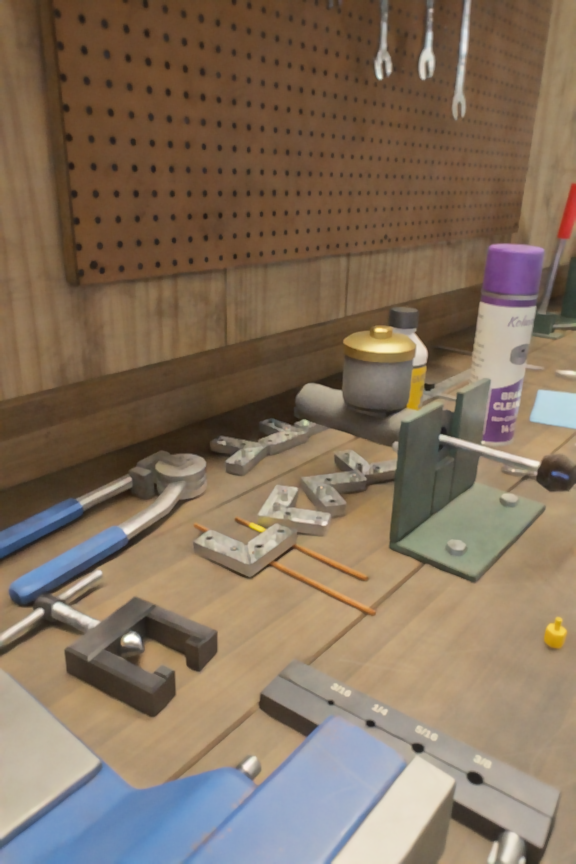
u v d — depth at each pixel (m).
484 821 0.325
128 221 0.693
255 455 0.736
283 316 0.976
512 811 0.327
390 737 0.368
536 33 1.332
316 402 0.677
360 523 0.623
